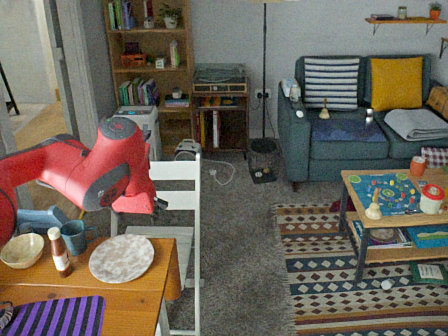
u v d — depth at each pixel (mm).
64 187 657
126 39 3078
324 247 2154
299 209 2476
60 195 2644
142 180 782
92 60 2554
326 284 1903
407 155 2477
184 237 1650
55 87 4334
